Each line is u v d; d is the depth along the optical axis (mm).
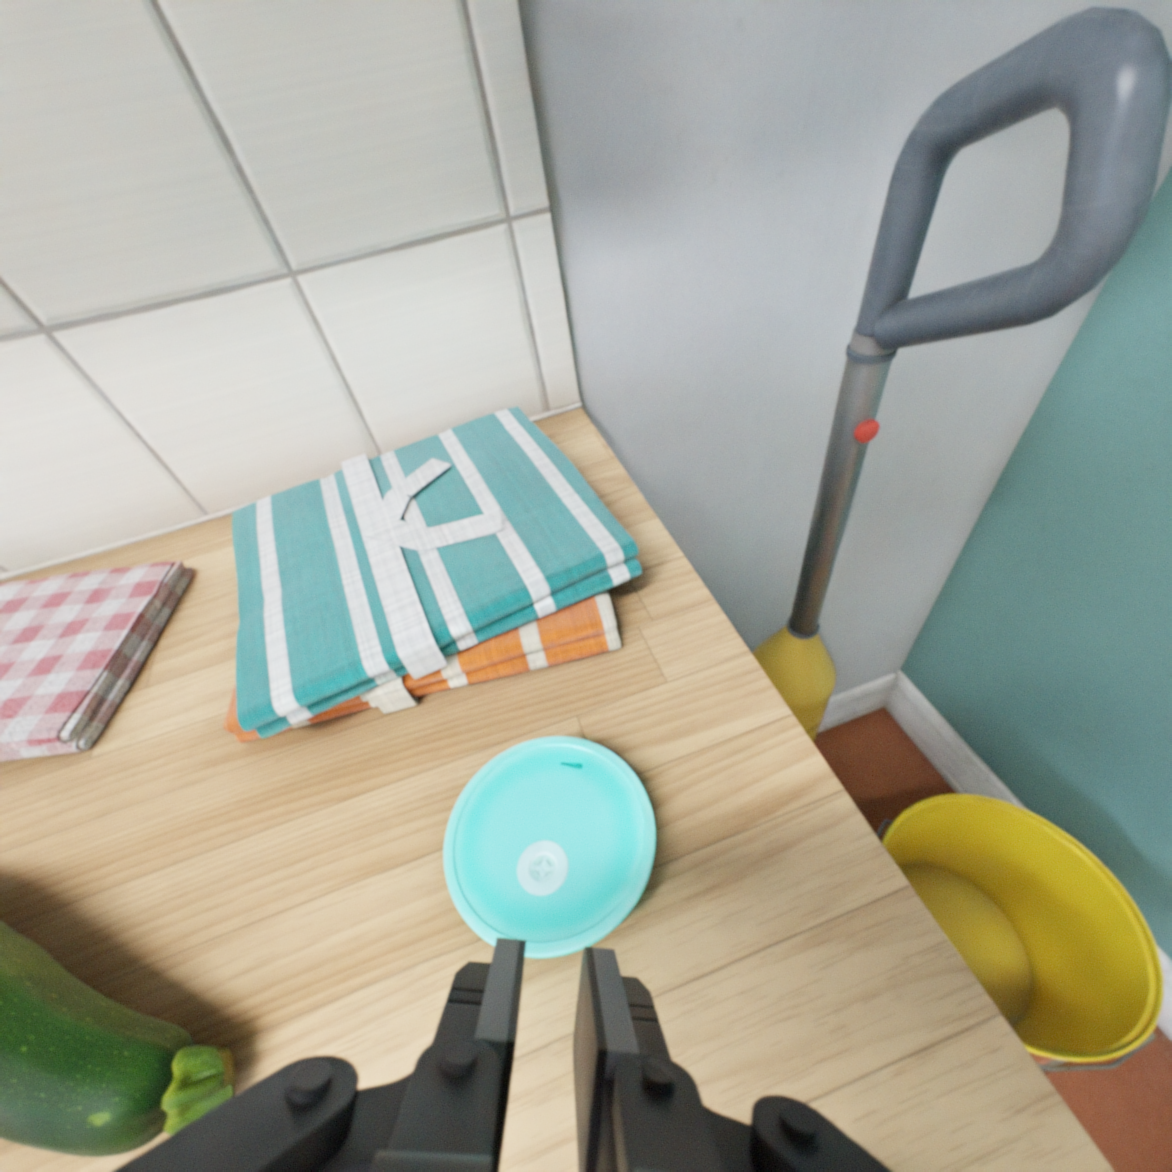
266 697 264
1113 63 216
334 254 362
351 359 409
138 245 332
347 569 318
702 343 500
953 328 307
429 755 284
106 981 235
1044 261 254
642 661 305
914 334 332
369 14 299
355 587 307
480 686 309
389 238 366
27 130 292
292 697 263
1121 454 640
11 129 290
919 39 396
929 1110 177
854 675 1107
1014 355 636
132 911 253
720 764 260
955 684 1017
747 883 226
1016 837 831
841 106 407
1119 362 615
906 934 207
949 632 988
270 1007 220
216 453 424
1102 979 739
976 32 405
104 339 357
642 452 563
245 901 248
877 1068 185
